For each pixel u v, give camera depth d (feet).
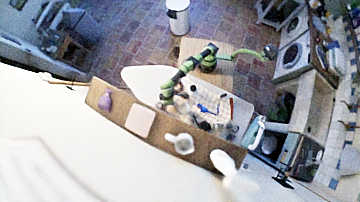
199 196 0.915
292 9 4.768
